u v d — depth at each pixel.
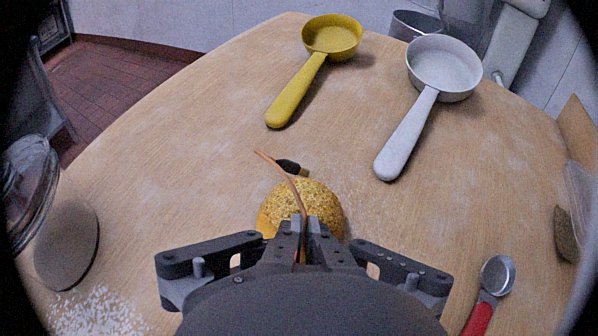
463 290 0.205
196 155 0.282
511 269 0.201
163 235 0.219
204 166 0.273
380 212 0.255
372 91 0.385
